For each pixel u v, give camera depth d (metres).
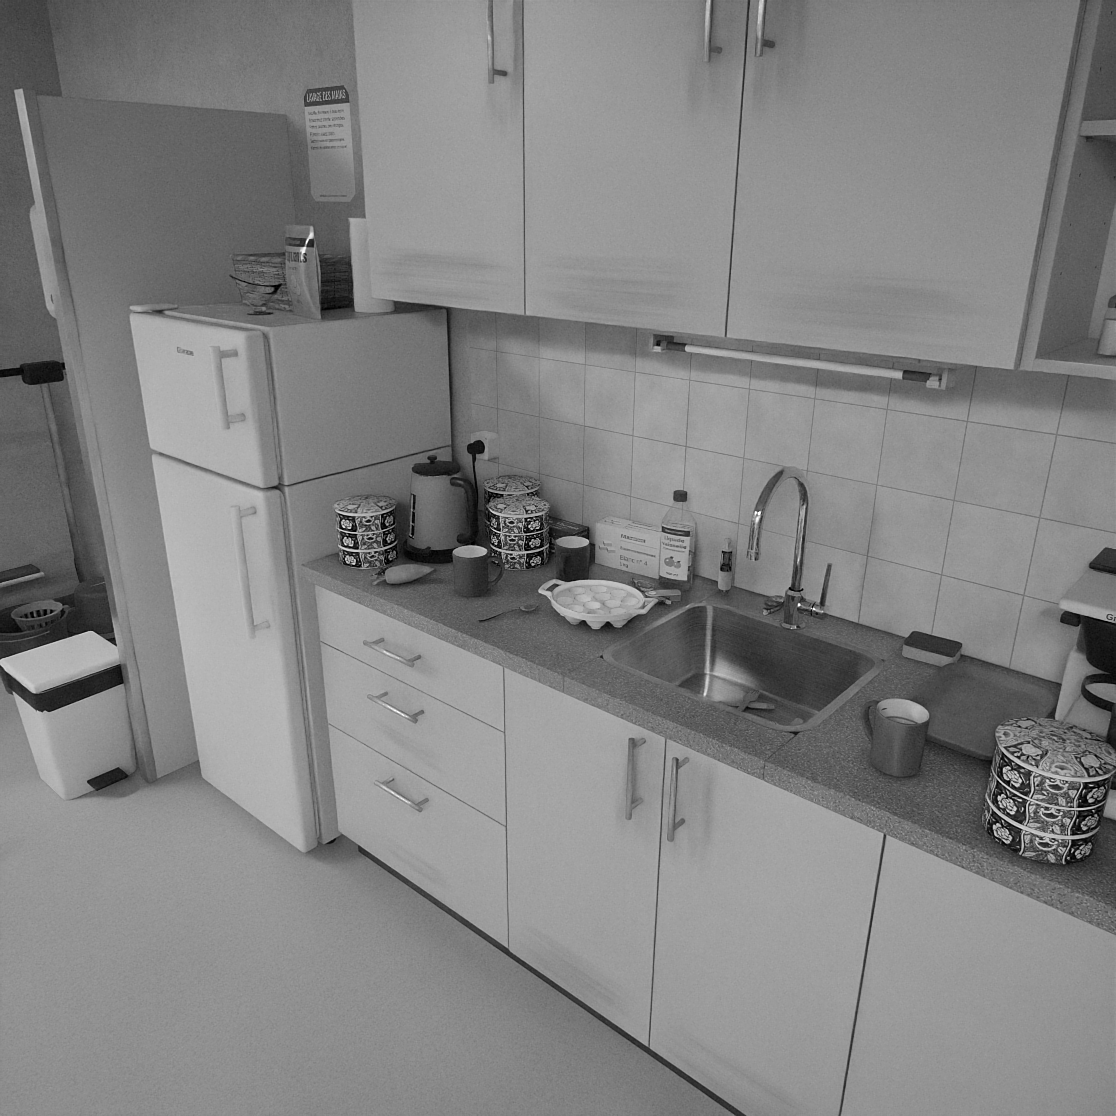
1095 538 1.597
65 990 2.162
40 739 2.790
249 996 2.150
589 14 1.612
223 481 2.287
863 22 1.324
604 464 2.280
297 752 2.444
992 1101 1.397
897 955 1.439
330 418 2.266
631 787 1.673
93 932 2.333
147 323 2.322
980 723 1.567
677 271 1.634
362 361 2.297
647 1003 1.871
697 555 2.168
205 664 2.638
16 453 3.785
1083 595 1.303
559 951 2.021
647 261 1.669
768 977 1.632
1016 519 1.675
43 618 3.411
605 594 2.003
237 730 2.616
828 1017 1.566
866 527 1.870
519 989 2.173
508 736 1.935
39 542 3.938
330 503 2.328
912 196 1.344
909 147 1.329
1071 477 1.596
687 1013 1.799
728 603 2.035
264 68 2.744
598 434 2.267
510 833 2.023
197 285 2.658
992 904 1.310
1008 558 1.702
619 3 1.569
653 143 1.597
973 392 1.665
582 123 1.682
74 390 2.486
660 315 1.682
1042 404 1.595
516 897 2.073
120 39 3.217
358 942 2.307
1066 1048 1.294
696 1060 1.819
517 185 1.819
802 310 1.501
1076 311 1.422
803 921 1.545
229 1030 2.062
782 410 1.923
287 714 2.395
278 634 2.313
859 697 1.654
